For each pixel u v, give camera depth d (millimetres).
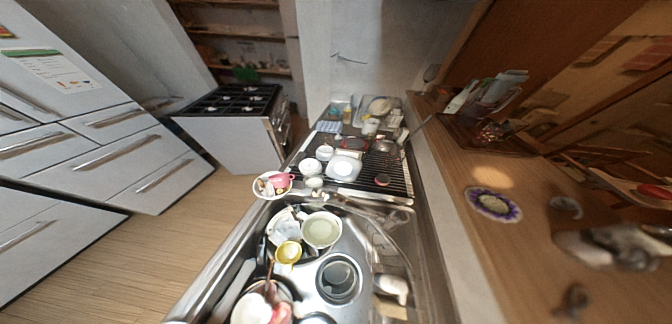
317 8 889
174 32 1142
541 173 481
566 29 1421
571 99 2461
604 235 284
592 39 1445
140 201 1079
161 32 1142
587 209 382
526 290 250
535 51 1580
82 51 1095
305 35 1007
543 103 2676
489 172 473
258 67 2420
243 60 2514
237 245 467
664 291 258
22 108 633
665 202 833
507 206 373
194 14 2174
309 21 944
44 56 650
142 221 1224
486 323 282
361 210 452
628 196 841
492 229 328
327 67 1150
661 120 3069
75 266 982
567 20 1376
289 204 720
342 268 586
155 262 1019
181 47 1209
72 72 719
